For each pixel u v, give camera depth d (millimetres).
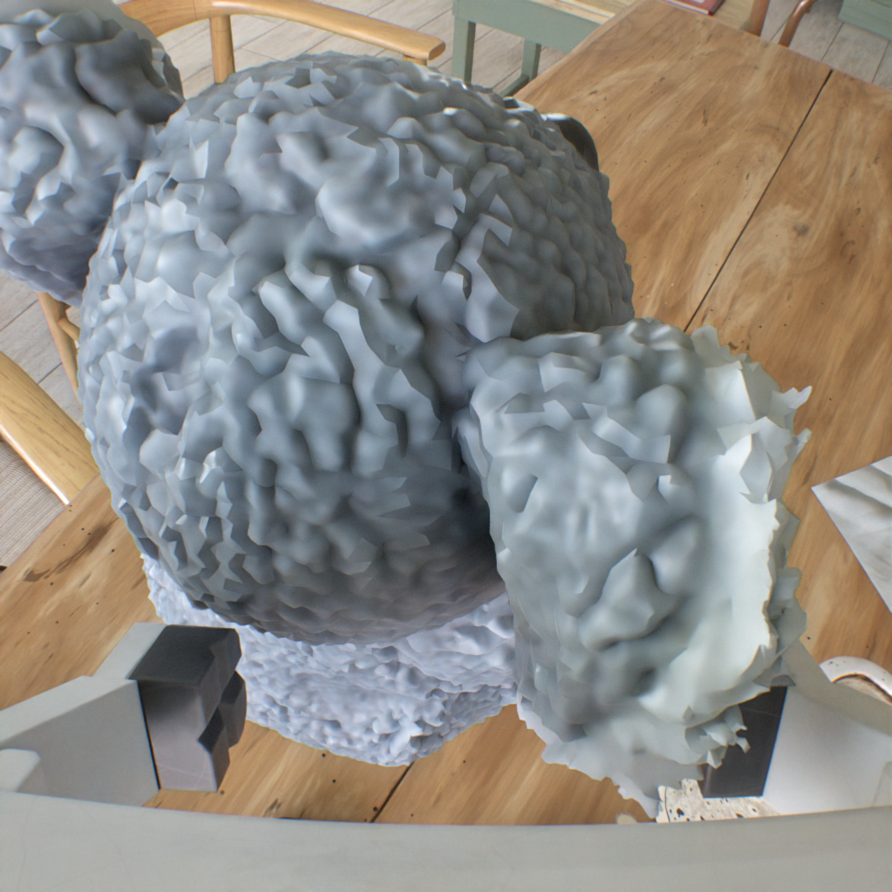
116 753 88
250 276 78
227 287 79
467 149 84
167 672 92
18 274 113
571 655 75
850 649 484
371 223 78
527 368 78
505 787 431
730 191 761
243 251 79
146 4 1077
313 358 78
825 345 643
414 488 84
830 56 2569
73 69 89
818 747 83
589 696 78
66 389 1528
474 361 81
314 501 84
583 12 1386
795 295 677
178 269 82
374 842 55
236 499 84
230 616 105
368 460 81
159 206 84
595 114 828
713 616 68
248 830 56
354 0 2568
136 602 484
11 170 92
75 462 612
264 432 81
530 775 435
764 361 627
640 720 77
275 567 91
